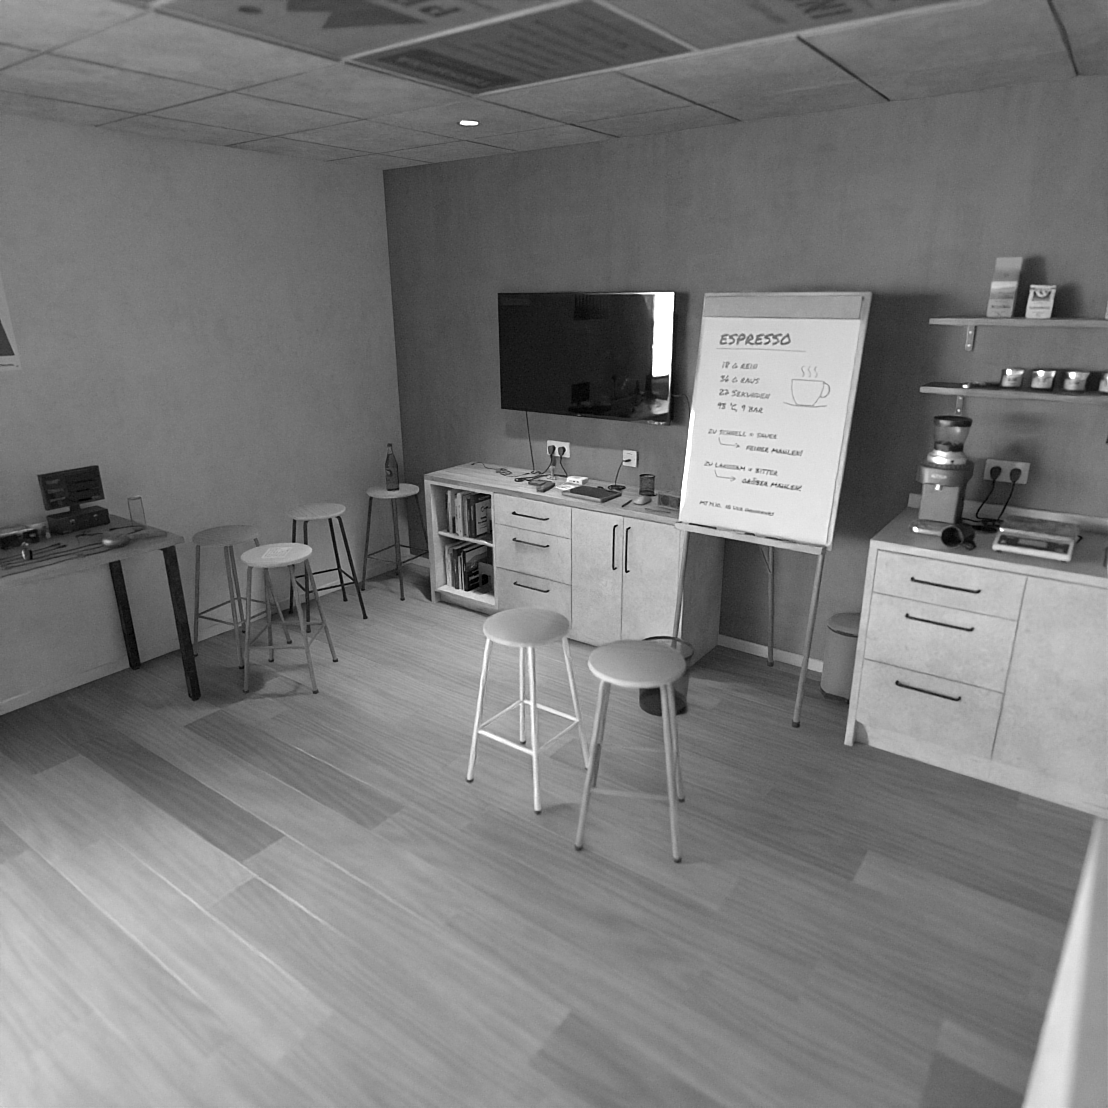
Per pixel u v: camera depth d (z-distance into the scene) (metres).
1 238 3.244
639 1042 1.992
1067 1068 0.995
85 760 3.214
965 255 3.079
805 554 3.794
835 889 2.493
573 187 4.005
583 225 4.028
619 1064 1.936
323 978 2.185
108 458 3.748
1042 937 2.303
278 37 2.275
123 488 3.831
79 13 2.038
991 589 2.790
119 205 3.583
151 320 3.792
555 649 4.172
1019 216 2.944
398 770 3.130
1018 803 2.900
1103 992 1.069
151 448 3.906
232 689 3.779
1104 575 2.606
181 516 4.098
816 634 3.871
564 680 3.840
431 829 2.786
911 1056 1.950
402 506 5.369
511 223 4.283
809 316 3.127
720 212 3.598
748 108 3.174
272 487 4.510
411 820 2.834
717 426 3.435
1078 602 2.641
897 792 2.969
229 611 4.431
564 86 2.808
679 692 3.656
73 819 2.854
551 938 2.314
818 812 2.859
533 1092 1.870
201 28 2.159
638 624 3.938
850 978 2.172
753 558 3.962
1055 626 2.701
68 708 3.618
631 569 3.874
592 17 2.129
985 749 2.950
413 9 2.058
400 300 4.921
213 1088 1.885
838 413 3.131
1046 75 2.714
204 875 2.575
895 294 3.262
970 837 2.723
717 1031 2.020
